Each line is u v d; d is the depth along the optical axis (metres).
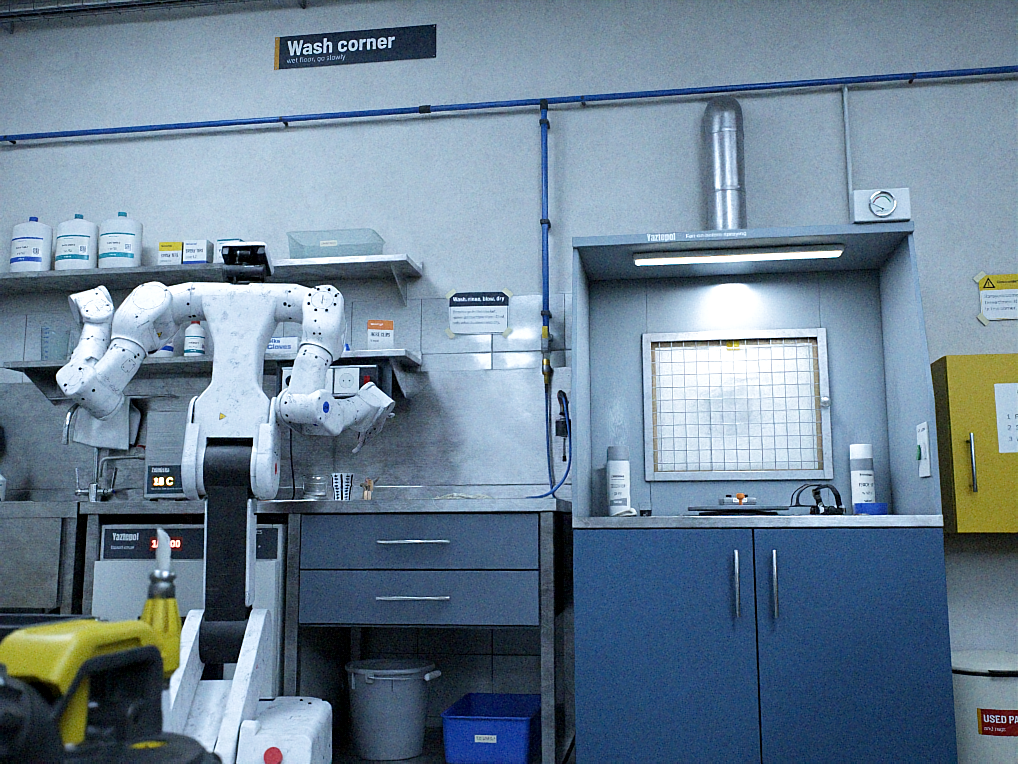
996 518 2.805
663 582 2.559
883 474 2.992
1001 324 3.154
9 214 3.754
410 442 3.383
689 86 3.421
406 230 3.503
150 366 3.400
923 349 2.582
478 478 3.330
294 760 2.099
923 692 2.428
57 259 3.521
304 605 2.700
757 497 3.038
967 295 3.182
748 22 3.421
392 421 3.403
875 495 2.987
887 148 3.288
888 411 2.996
